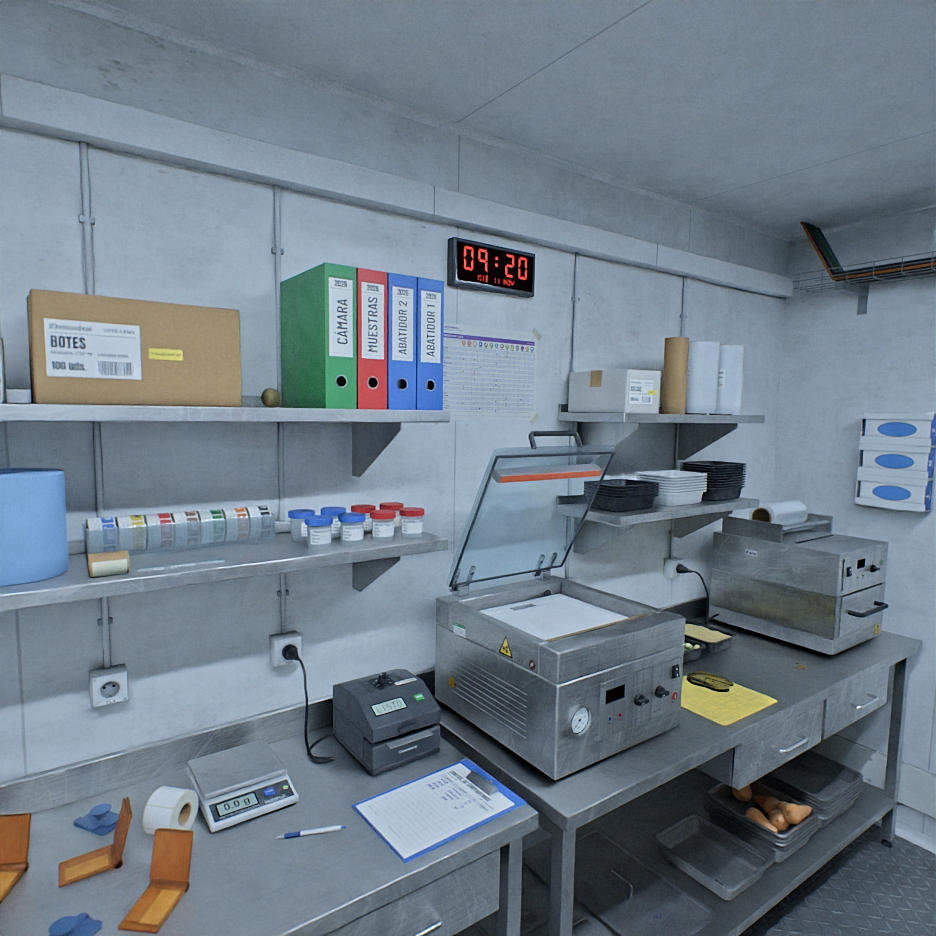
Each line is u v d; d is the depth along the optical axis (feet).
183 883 3.895
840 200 8.249
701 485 7.688
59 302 3.706
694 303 8.742
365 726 5.166
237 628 5.475
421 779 5.085
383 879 4.019
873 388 9.120
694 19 4.517
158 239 4.844
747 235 9.318
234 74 5.049
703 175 7.456
